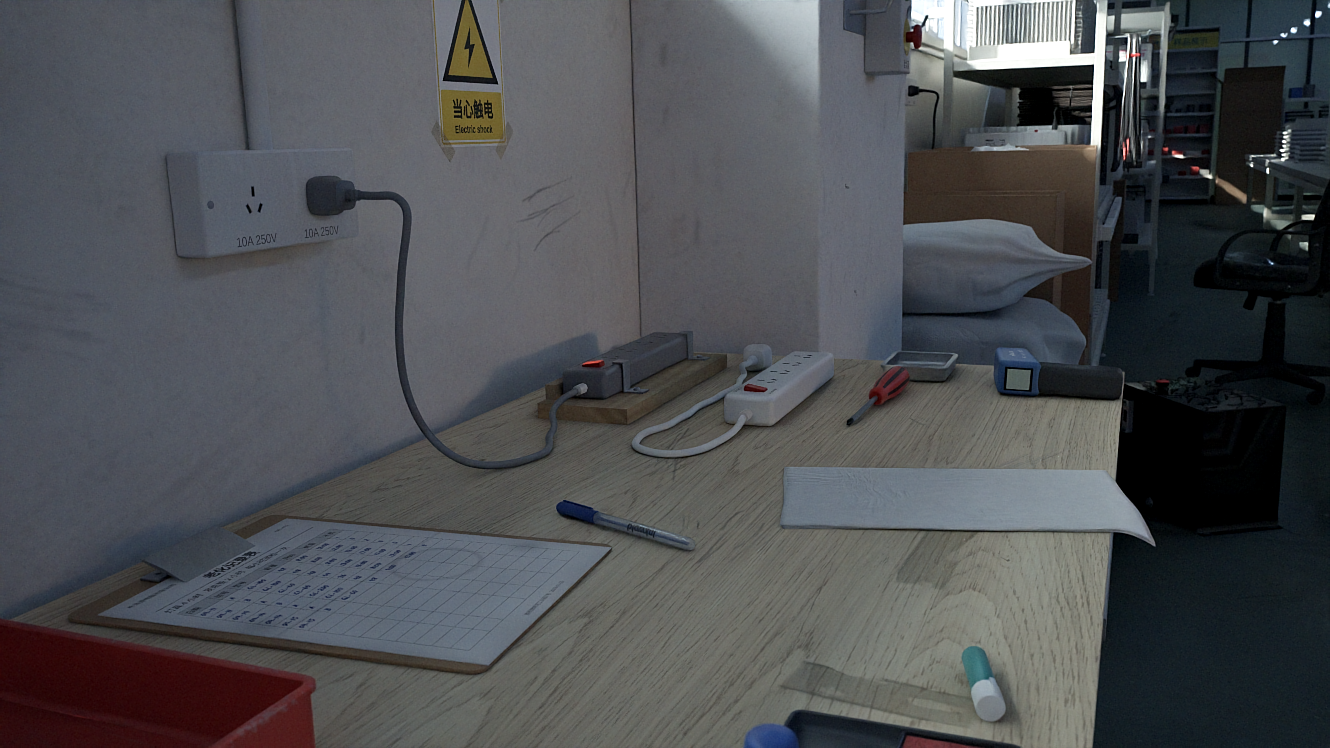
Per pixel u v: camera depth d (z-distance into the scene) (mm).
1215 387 3346
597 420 1305
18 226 821
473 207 1380
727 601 793
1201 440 3090
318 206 1045
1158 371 5216
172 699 622
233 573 861
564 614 779
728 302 1793
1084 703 639
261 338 1056
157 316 942
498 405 1457
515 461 1134
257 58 1004
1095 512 946
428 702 661
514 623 758
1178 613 2630
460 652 717
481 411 1420
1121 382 1333
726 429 1259
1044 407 1318
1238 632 2524
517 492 1053
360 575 850
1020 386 1367
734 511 983
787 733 493
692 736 615
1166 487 3258
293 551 905
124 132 903
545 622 767
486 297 1418
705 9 1717
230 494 1029
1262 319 6513
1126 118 3608
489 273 1421
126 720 638
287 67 1070
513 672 696
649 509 995
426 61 1275
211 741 614
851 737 605
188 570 860
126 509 923
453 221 1341
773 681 675
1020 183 2919
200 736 618
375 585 830
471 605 789
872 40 1907
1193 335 6080
